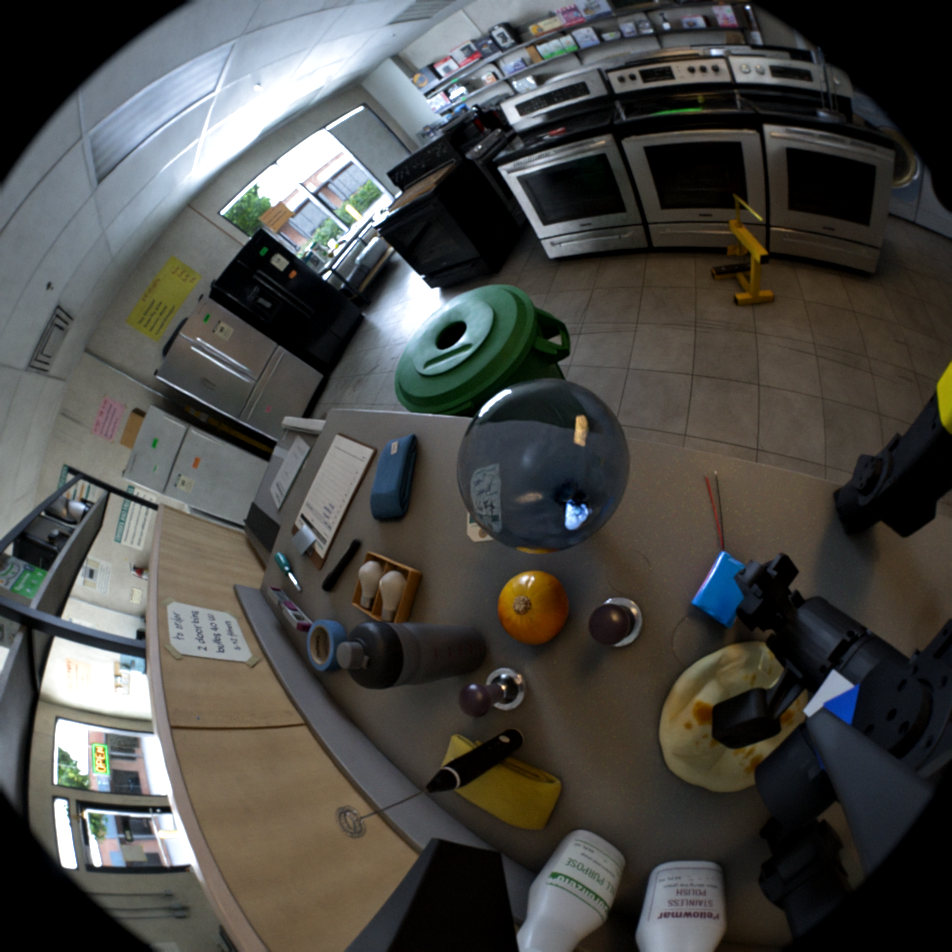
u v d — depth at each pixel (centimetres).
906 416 50.3
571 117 114.5
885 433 58.4
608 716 29.8
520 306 91.6
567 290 184.8
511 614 35.1
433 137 346.4
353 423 82.9
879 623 14.1
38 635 21.7
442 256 227.5
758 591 16.8
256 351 266.1
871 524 16.3
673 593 31.3
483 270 229.8
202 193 195.4
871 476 13.6
